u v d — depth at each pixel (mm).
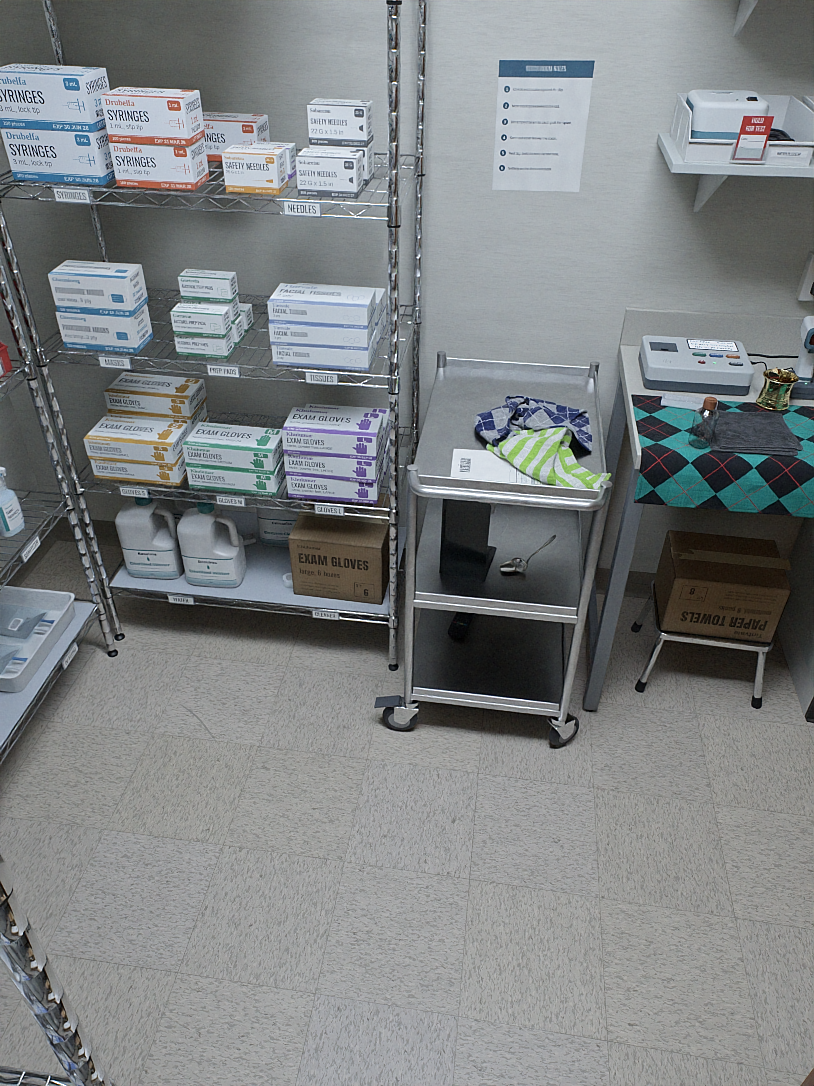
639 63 1859
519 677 2249
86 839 2029
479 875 1959
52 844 2018
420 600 1989
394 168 1619
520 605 1952
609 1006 1731
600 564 2720
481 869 1972
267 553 2582
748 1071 1641
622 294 2172
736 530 2565
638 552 2669
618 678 2470
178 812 2090
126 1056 1651
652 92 1889
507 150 2002
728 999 1746
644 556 2675
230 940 1833
